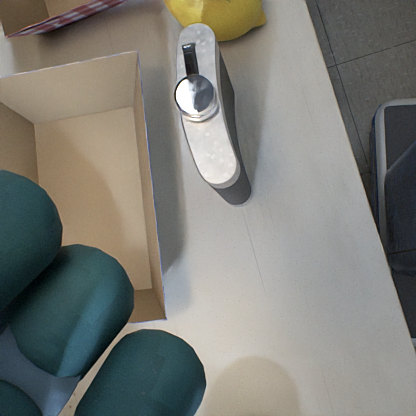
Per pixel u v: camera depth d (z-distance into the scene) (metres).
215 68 0.281
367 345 0.354
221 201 0.382
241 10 0.349
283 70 0.384
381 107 1.179
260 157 0.380
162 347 0.100
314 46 0.382
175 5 0.347
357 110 1.363
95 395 0.098
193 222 0.384
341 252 0.364
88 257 0.100
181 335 0.377
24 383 0.092
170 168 0.391
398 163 0.979
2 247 0.083
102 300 0.097
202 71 0.282
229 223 0.379
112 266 0.101
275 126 0.381
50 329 0.094
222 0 0.340
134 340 0.101
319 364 0.358
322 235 0.367
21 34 0.381
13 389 0.089
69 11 0.369
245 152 0.383
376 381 0.351
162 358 0.098
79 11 0.382
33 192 0.087
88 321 0.097
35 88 0.380
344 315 0.359
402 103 1.168
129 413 0.094
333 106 0.375
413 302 1.120
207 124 0.279
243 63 0.390
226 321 0.372
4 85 0.376
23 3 0.401
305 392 0.358
